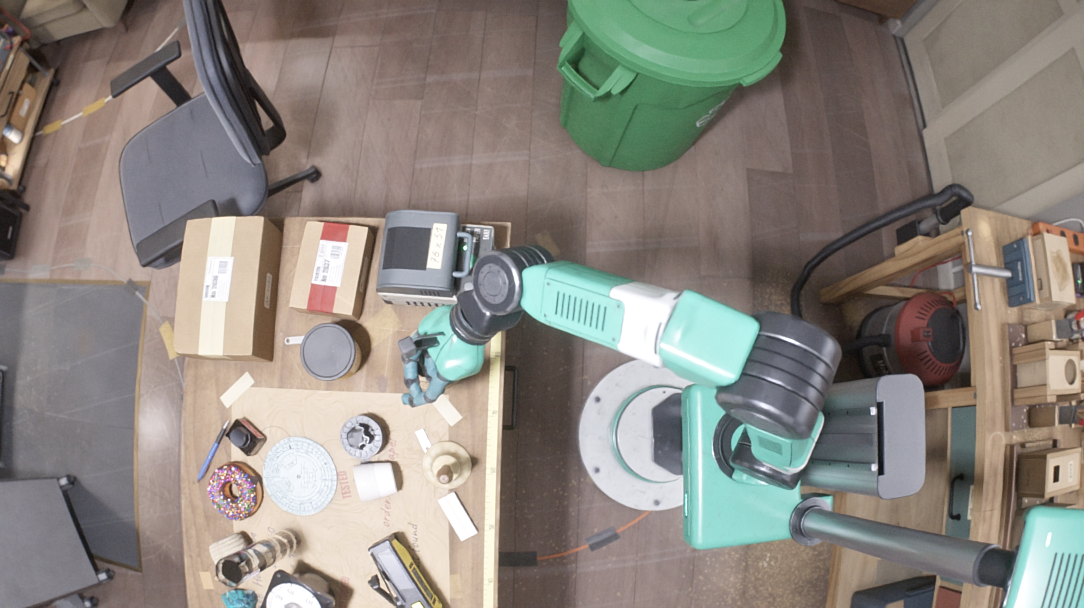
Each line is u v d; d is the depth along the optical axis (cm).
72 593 138.1
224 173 146.3
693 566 185.5
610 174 204.7
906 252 150.7
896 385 79.1
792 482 83.8
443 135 202.3
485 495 101.7
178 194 144.2
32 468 168.3
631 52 134.3
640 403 178.5
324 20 207.0
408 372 80.9
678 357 53.8
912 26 219.8
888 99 222.5
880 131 218.9
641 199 204.1
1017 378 110.2
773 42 138.9
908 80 225.6
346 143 199.3
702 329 53.9
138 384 179.2
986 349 112.3
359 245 101.0
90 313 181.2
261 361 100.7
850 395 86.4
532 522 184.2
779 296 202.7
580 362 193.6
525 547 182.7
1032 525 39.4
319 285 99.3
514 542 182.7
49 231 184.1
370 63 205.2
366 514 99.3
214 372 100.8
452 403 103.8
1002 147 169.4
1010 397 109.2
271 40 204.1
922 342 163.7
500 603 178.9
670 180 206.2
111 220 187.5
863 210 211.6
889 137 218.9
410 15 209.8
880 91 222.7
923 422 78.5
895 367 175.7
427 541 99.4
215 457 98.3
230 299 93.0
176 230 123.9
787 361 50.7
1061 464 96.8
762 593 185.5
